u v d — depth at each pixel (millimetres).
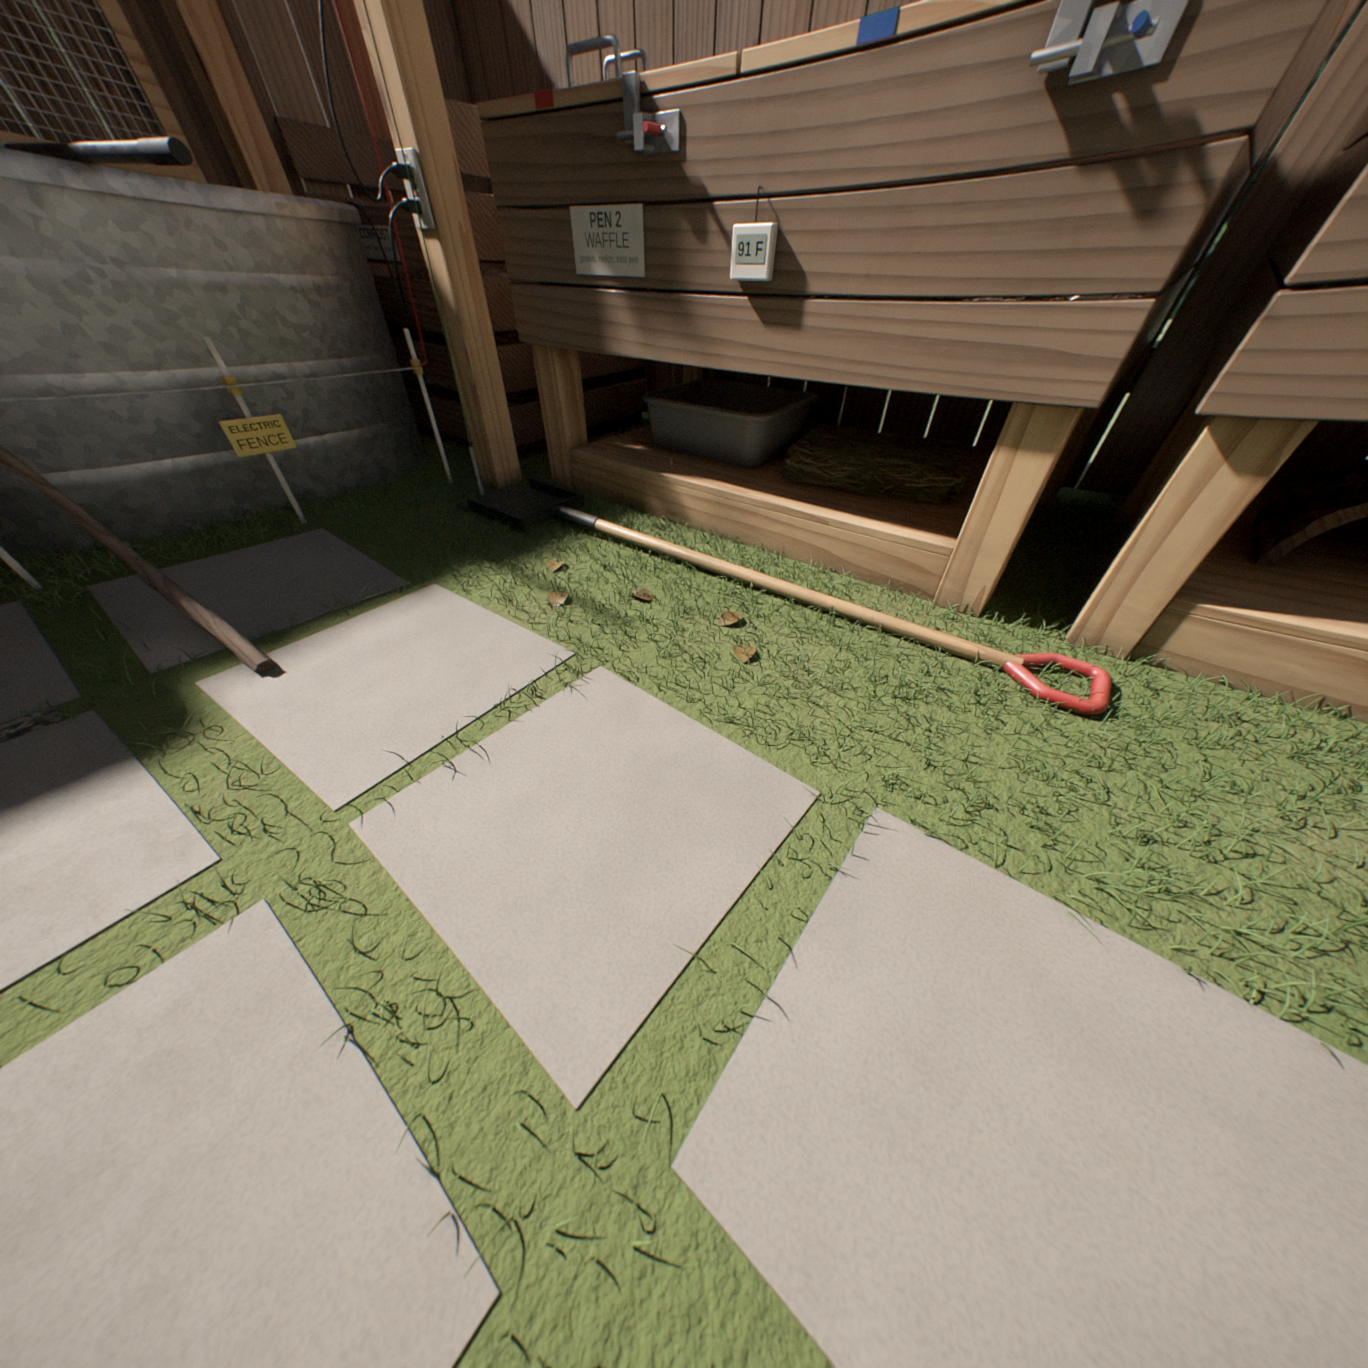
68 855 612
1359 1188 412
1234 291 1163
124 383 1132
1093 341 721
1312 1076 458
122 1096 444
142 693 831
